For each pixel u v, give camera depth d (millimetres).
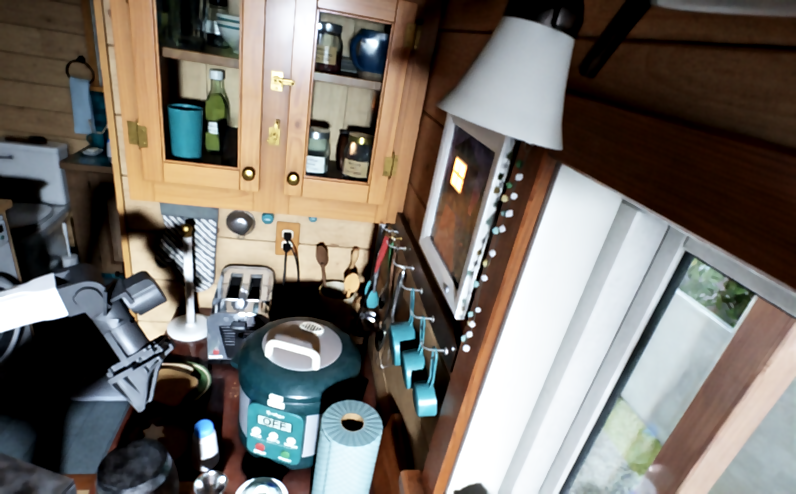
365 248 1471
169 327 1348
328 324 1074
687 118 306
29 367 2246
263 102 935
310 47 881
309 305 1544
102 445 1969
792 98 241
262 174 1006
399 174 1058
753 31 266
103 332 788
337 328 1069
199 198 1011
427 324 845
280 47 891
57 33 2744
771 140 250
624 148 338
